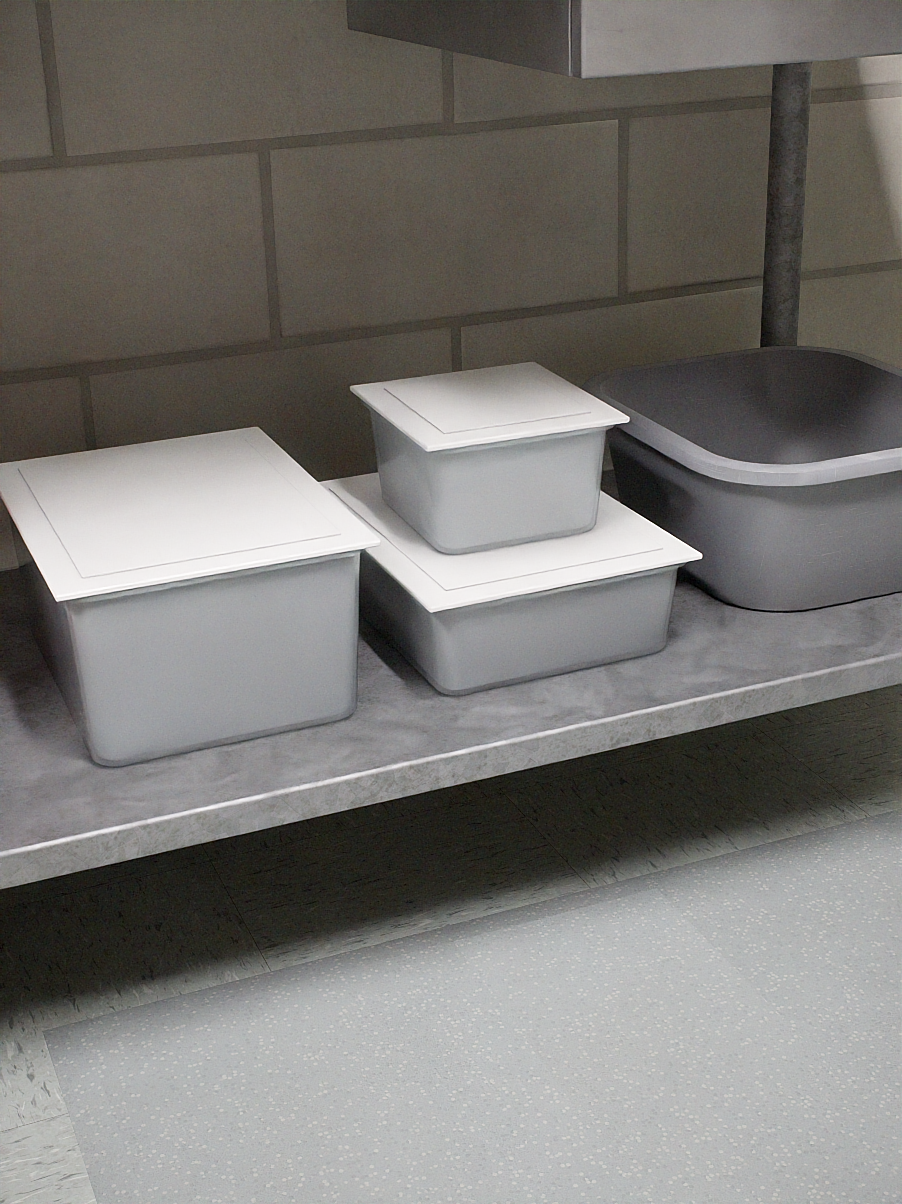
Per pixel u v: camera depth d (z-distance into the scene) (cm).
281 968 147.2
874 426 173.1
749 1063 133.5
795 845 162.9
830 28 120.3
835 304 205.4
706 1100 129.6
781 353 179.3
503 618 154.7
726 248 196.9
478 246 184.9
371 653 148.6
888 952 146.4
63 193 166.2
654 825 167.4
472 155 181.0
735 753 180.4
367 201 178.4
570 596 158.9
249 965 147.8
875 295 207.2
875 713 187.9
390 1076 133.1
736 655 146.3
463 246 184.3
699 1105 129.1
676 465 155.8
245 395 180.8
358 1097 131.0
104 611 158.6
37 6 159.6
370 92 174.5
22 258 166.9
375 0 146.9
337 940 150.9
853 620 152.3
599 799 172.3
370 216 179.1
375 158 177.1
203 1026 139.5
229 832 126.3
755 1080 131.6
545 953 147.6
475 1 128.1
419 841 165.8
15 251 166.4
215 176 171.4
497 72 178.8
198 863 163.2
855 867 158.8
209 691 142.5
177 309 174.7
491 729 134.9
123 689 143.3
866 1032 136.6
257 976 146.2
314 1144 126.3
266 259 176.6
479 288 186.7
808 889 155.6
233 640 151.8
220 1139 127.1
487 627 153.0
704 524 154.2
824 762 178.1
